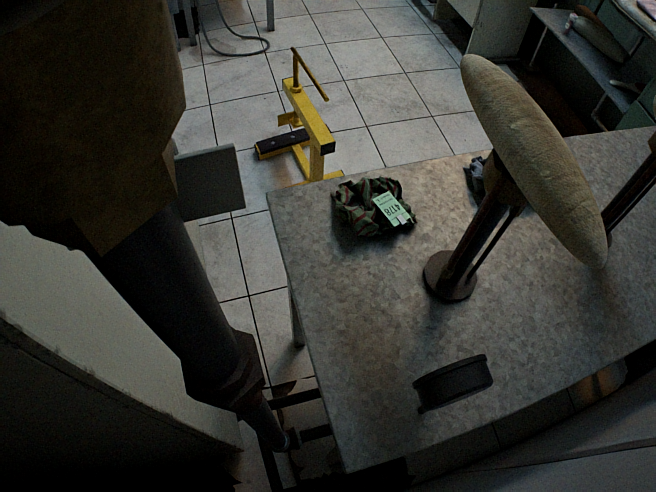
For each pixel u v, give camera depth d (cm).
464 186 80.2
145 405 46.9
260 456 127.6
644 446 44.0
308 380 140.2
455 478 103.7
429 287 69.1
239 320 149.3
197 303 13.4
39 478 97.8
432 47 229.2
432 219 76.3
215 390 20.3
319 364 63.4
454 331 66.4
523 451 100.7
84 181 5.8
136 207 7.9
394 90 208.4
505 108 41.8
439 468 126.8
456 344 65.4
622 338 65.9
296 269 70.7
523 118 40.5
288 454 128.7
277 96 203.2
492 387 62.1
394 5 250.9
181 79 7.3
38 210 5.8
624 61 141.7
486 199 48.6
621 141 90.3
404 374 63.0
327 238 73.7
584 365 63.6
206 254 161.1
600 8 166.0
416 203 77.8
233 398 21.6
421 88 210.3
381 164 184.6
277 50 221.6
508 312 68.1
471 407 60.6
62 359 29.3
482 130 198.1
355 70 214.8
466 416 59.9
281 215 75.5
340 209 73.3
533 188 39.1
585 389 139.0
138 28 5.1
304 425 133.0
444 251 71.9
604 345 65.3
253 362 22.5
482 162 81.1
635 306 69.0
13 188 5.3
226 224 167.7
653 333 66.3
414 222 75.2
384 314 67.5
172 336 14.2
